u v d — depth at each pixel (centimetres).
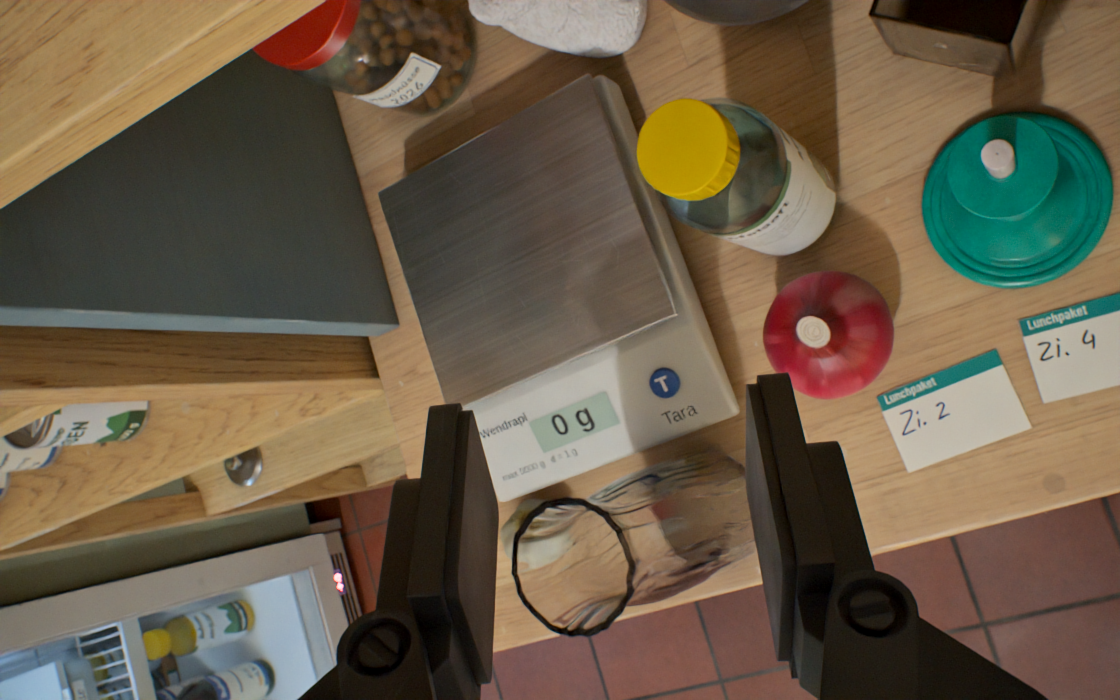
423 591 14.5
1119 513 132.3
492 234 68.4
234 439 93.7
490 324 68.5
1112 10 56.7
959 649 13.8
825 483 16.0
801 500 14.9
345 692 13.7
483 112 74.8
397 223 71.9
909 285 61.5
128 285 56.1
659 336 64.6
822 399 63.8
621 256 64.2
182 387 62.7
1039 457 58.3
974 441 59.7
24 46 36.8
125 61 34.4
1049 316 58.0
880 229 62.2
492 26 74.5
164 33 33.6
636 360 65.6
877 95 62.3
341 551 183.6
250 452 136.8
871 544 62.4
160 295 57.9
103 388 57.4
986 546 139.4
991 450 59.4
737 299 66.2
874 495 62.4
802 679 15.2
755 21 59.5
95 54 35.1
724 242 66.6
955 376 60.2
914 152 61.4
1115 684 132.4
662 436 66.5
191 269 60.7
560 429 68.7
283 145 72.8
